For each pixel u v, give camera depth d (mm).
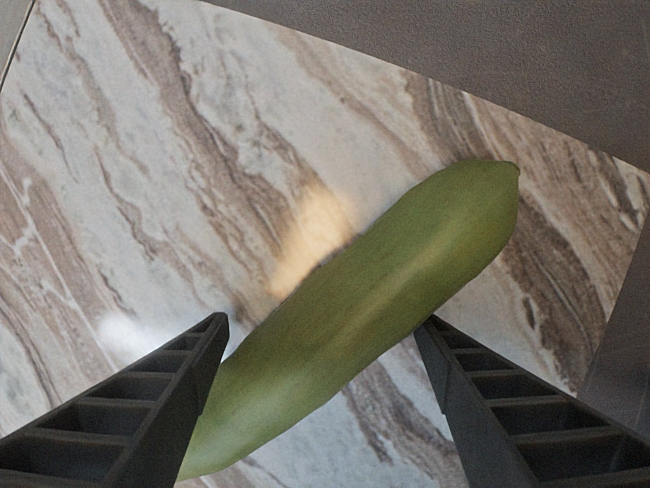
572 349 151
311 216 152
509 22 148
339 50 148
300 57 149
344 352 115
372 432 155
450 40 149
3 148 154
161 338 156
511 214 110
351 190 151
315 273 125
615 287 150
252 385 123
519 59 149
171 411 89
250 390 123
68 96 152
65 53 151
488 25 148
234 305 154
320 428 156
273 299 154
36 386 159
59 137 153
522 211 149
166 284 155
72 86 152
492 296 151
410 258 110
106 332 157
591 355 151
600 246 149
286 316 124
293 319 122
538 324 151
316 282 122
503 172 111
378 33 150
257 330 132
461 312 152
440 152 149
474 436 85
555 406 84
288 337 121
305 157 151
